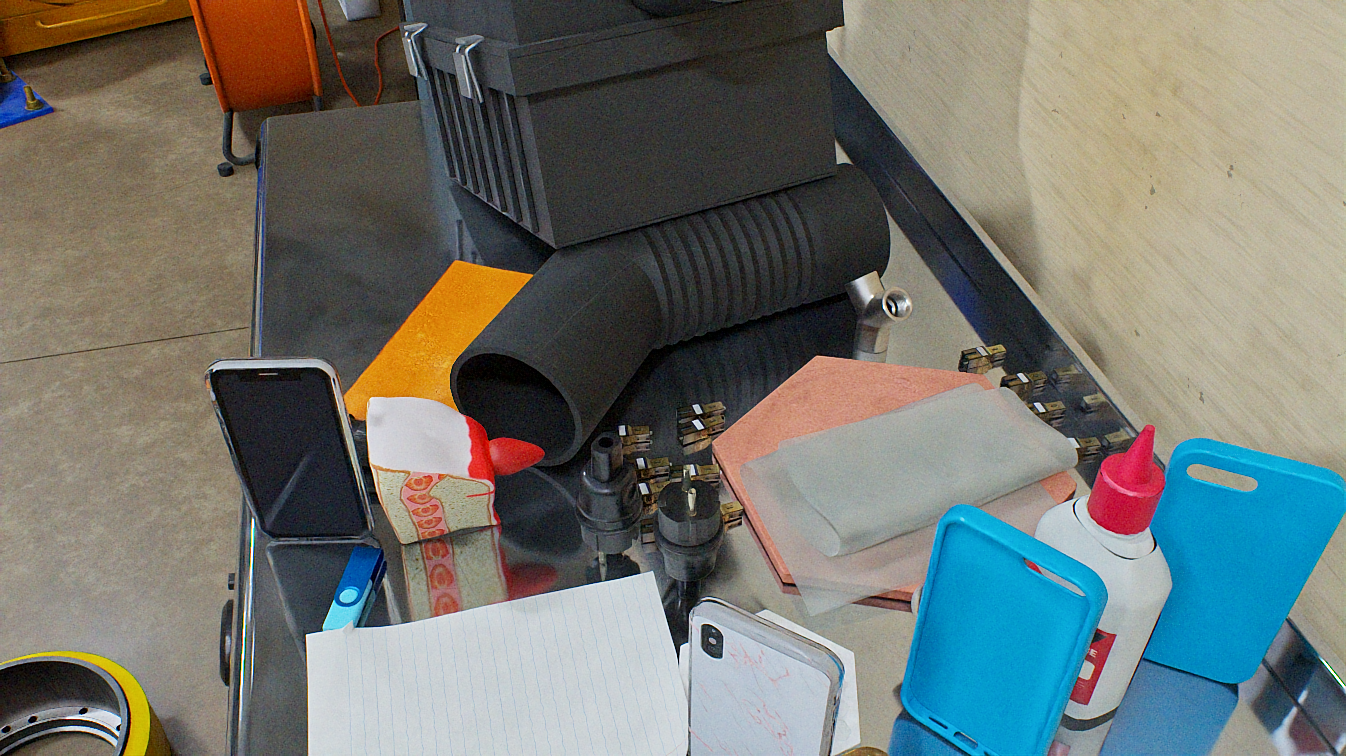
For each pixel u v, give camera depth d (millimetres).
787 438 790
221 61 2571
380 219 1020
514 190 849
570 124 776
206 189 2775
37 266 2525
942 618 585
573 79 756
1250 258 693
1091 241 859
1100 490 554
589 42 756
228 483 2017
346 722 629
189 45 3400
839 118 1166
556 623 681
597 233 810
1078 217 871
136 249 2577
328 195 1051
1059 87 868
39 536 1922
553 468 781
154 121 3038
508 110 787
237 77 2629
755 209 851
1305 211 644
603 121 785
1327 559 670
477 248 985
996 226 1000
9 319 2379
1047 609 532
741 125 831
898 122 1168
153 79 3228
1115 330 847
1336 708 609
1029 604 538
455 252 980
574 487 767
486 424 789
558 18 751
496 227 1010
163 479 2024
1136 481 545
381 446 646
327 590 700
